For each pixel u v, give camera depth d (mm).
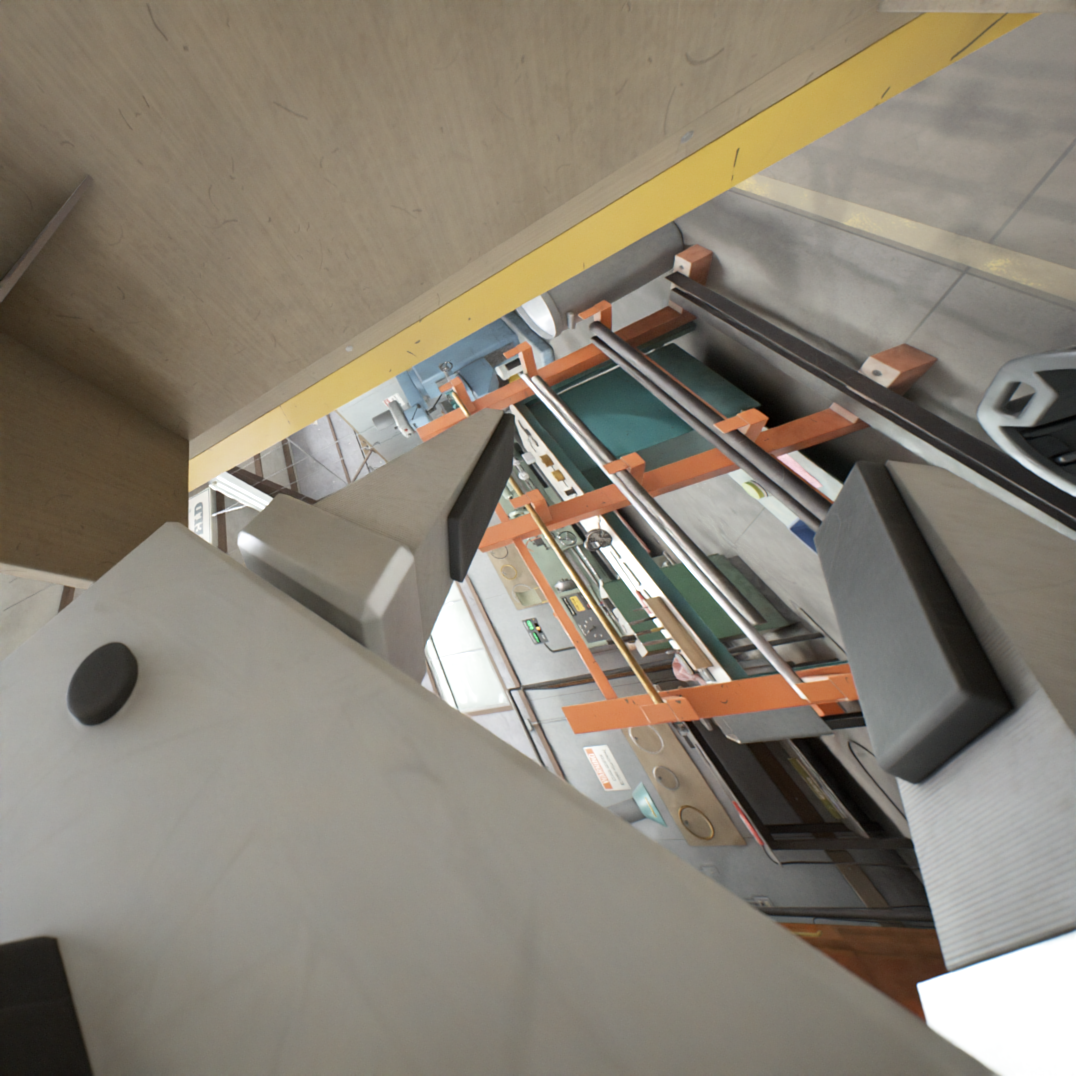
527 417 2171
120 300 308
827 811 3392
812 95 278
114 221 263
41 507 271
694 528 3230
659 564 4221
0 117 215
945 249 966
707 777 3838
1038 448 909
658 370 1575
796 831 3336
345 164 254
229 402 414
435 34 211
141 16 193
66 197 249
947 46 266
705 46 230
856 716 2453
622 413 1952
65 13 189
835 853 3269
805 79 270
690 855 3692
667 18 218
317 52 211
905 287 1080
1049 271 839
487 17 209
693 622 1449
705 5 216
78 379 361
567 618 1584
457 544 58
